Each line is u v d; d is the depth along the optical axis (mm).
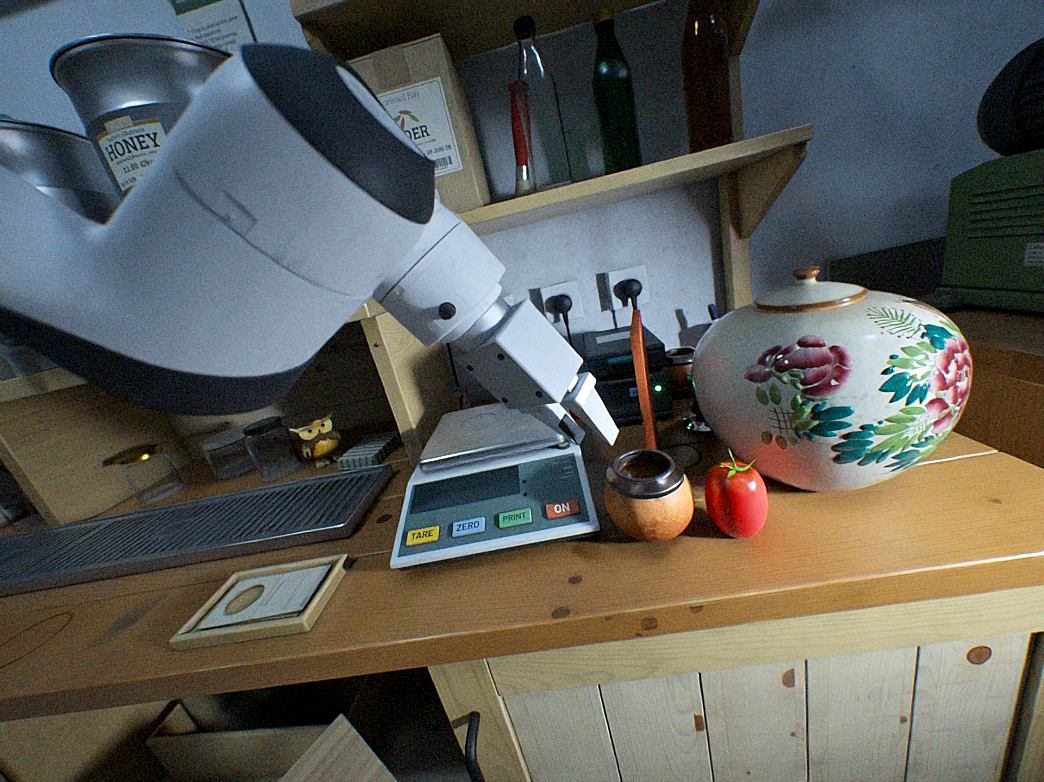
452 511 428
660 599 318
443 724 583
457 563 413
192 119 132
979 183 614
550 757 399
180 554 521
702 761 392
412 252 231
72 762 512
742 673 353
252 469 829
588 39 705
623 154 759
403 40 616
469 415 596
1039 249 556
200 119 130
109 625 444
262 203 134
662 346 577
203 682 360
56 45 737
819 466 333
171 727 593
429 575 405
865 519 348
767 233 794
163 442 926
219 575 489
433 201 195
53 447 730
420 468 484
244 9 709
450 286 242
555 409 355
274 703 669
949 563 293
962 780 387
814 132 736
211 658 365
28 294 135
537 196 574
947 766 381
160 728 579
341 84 140
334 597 406
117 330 146
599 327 866
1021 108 564
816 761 386
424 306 246
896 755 379
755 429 351
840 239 792
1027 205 557
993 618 315
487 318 271
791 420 323
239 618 391
